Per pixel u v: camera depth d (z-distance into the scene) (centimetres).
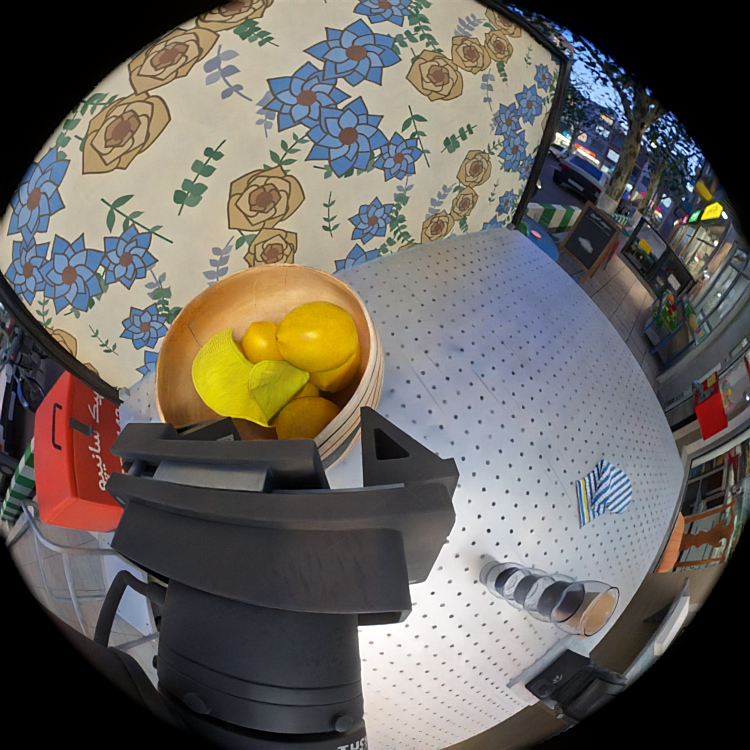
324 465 19.5
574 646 12.4
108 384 27.5
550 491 28.0
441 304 41.5
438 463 8.4
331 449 18.9
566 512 26.4
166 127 9.1
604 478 25.9
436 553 5.9
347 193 30.7
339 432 18.7
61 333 14.9
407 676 15.9
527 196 46.0
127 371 29.6
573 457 30.1
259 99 12.6
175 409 22.3
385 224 39.5
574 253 185.8
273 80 10.9
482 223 51.5
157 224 18.2
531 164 37.7
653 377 148.2
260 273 26.5
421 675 15.8
